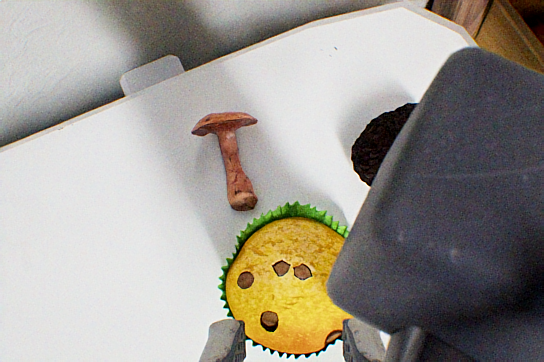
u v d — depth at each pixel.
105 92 0.447
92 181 0.311
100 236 0.298
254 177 0.303
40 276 0.293
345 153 0.304
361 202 0.293
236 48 0.467
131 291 0.286
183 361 0.271
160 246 0.293
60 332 0.281
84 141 0.320
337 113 0.313
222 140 0.293
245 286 0.247
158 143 0.316
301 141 0.309
